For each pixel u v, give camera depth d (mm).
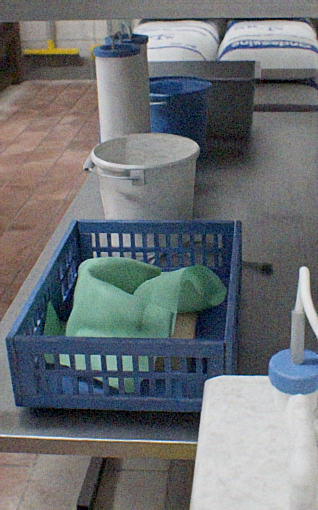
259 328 1266
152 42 2729
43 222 2250
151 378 1033
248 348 1211
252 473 675
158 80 2110
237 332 1198
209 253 1507
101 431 1026
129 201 1470
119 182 1460
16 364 1034
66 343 1015
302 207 1739
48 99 3582
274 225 1650
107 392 1046
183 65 2404
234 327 1043
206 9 811
